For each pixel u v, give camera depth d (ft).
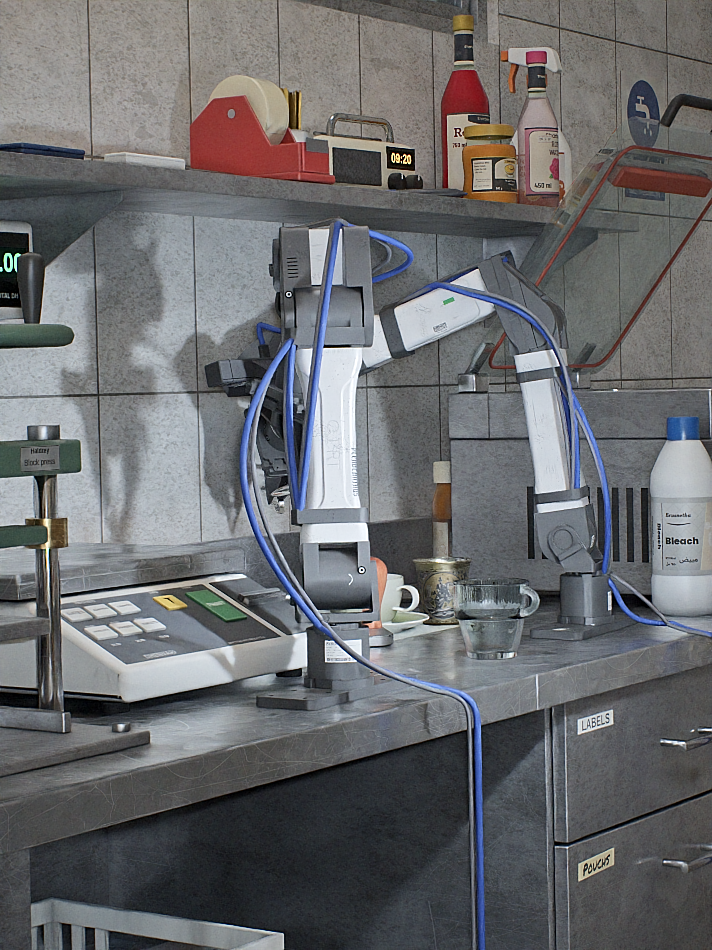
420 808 8.308
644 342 13.249
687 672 8.775
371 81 10.874
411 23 11.284
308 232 7.357
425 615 9.052
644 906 8.486
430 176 11.315
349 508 7.227
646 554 9.751
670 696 8.655
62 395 9.061
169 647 7.117
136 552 7.873
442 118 11.041
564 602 8.878
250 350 9.140
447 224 10.640
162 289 9.578
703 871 8.903
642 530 9.756
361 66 10.803
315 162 9.211
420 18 11.352
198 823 8.922
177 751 6.219
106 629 7.047
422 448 11.268
